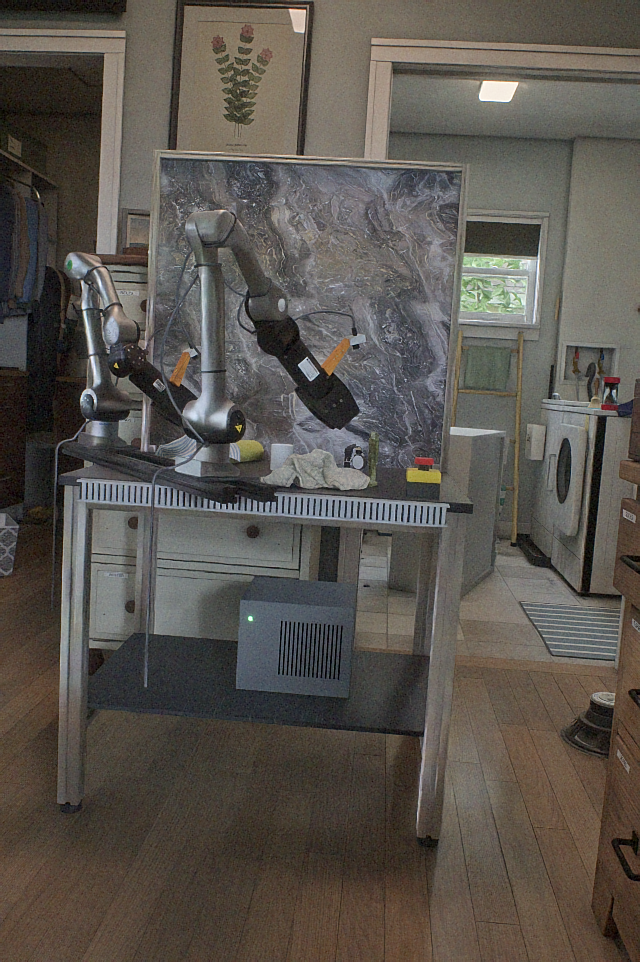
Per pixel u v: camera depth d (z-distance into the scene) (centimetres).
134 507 175.7
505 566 477.5
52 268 520.3
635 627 145.8
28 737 220.3
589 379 541.2
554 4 275.3
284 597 202.0
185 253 232.1
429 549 231.8
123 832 177.7
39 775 200.1
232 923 150.0
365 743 230.2
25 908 150.2
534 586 432.0
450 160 546.9
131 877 161.9
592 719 237.1
